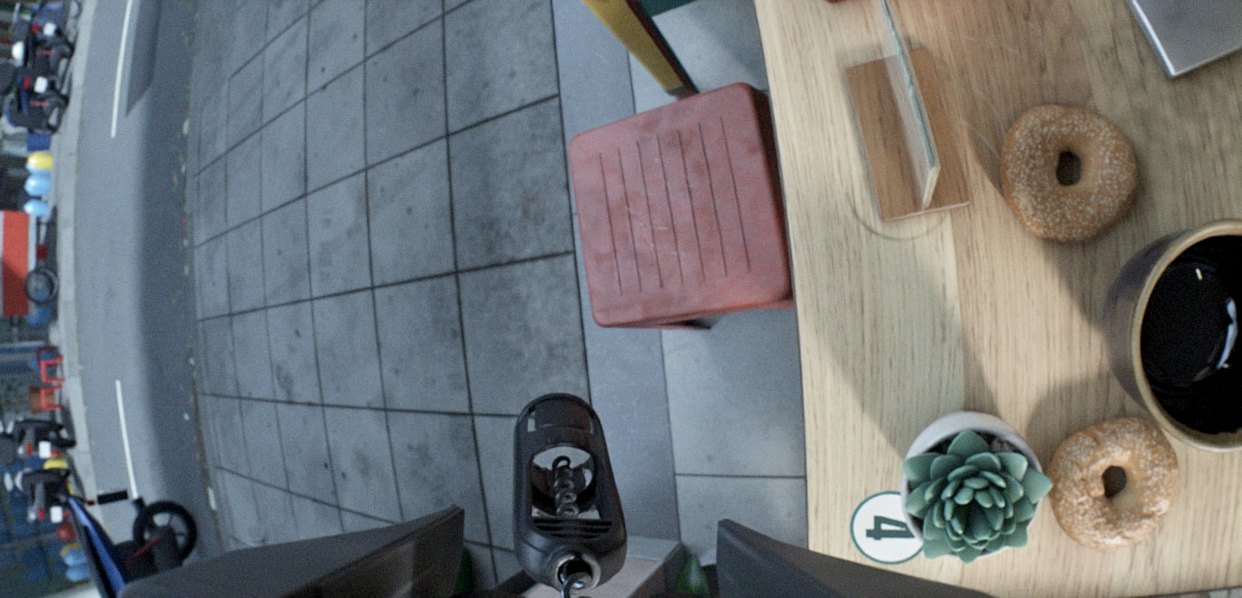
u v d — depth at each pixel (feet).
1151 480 0.777
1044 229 0.914
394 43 5.524
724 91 2.219
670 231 2.358
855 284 1.174
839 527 1.187
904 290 1.120
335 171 6.031
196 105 8.585
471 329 4.932
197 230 8.385
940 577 1.063
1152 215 0.844
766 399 3.624
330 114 6.105
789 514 3.537
